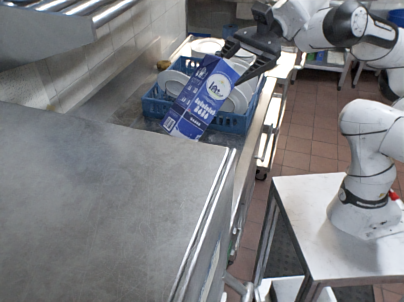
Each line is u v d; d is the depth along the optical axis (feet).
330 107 10.307
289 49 6.914
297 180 3.711
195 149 1.727
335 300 5.104
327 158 8.404
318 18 2.544
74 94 4.086
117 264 1.207
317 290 2.928
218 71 2.246
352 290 5.692
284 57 6.671
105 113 4.663
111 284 1.148
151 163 1.640
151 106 5.052
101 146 1.750
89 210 1.407
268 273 5.919
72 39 1.967
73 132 1.850
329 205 3.338
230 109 4.485
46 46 2.068
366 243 3.069
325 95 10.899
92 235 1.307
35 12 1.933
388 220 3.100
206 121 2.373
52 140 1.793
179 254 1.236
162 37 6.281
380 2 10.778
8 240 1.295
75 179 1.555
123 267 1.197
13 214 1.395
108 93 4.635
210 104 2.325
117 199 1.454
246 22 12.476
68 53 3.837
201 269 1.356
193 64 6.026
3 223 1.360
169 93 5.140
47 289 1.139
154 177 1.561
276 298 4.784
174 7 6.556
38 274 1.182
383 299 5.621
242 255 6.219
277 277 5.860
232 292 5.667
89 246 1.268
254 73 2.348
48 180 1.551
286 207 3.402
